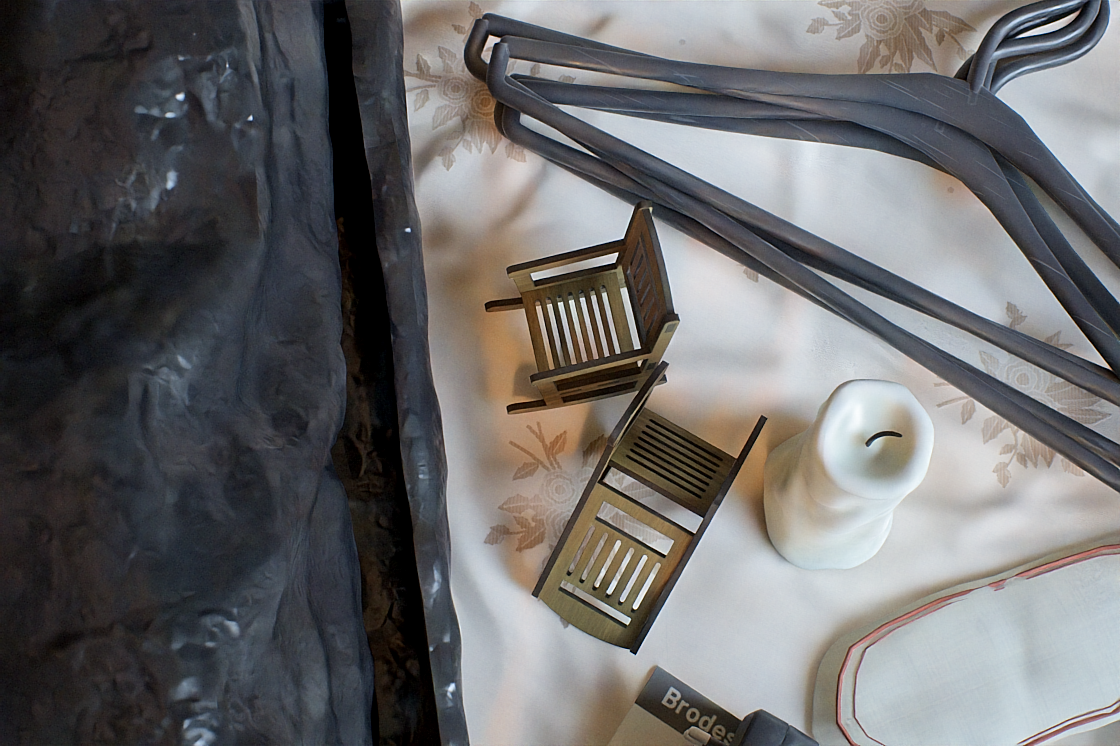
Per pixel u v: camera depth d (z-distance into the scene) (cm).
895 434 57.5
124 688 47.6
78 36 57.1
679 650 67.6
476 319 71.3
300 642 54.6
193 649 48.7
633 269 66.2
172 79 57.7
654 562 65.1
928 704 66.0
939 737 65.5
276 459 55.0
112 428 50.4
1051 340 72.0
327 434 57.6
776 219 69.8
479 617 67.7
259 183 58.3
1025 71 75.0
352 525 66.8
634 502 64.5
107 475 49.7
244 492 53.2
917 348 69.3
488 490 69.2
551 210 72.8
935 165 73.6
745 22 75.8
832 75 72.0
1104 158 74.5
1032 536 69.5
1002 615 67.6
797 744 62.5
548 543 68.7
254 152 58.5
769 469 68.2
